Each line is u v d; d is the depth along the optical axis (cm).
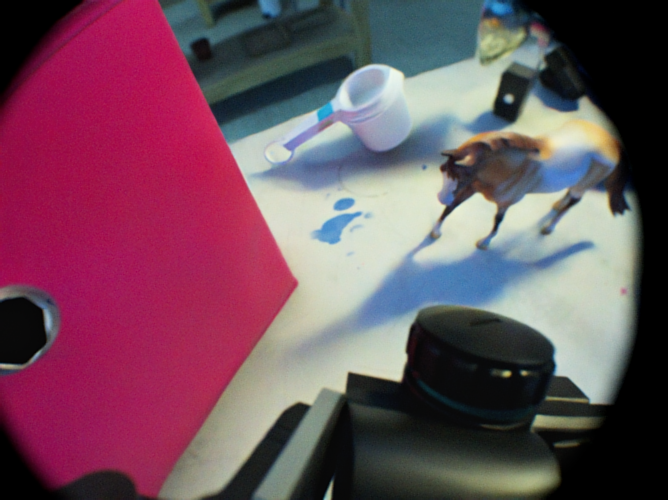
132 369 16.3
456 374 5.7
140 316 15.4
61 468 13.7
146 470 21.1
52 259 10.4
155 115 11.8
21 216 8.9
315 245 34.3
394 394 7.2
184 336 19.3
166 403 20.2
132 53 10.0
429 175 35.7
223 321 22.4
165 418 20.7
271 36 167.2
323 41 152.8
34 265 9.8
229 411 27.6
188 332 19.5
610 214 28.3
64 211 10.2
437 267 30.1
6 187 8.1
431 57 168.2
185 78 12.5
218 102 188.9
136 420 18.1
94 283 12.4
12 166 8.0
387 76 31.2
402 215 33.8
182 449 24.9
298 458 5.2
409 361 6.9
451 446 5.1
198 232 16.4
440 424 5.8
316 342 29.0
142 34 10.0
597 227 28.1
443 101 41.6
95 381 14.3
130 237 13.1
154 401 19.0
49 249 10.2
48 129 8.6
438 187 34.6
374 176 37.4
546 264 27.7
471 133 37.6
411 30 188.3
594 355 22.8
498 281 28.0
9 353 31.2
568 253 27.6
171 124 12.7
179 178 14.0
